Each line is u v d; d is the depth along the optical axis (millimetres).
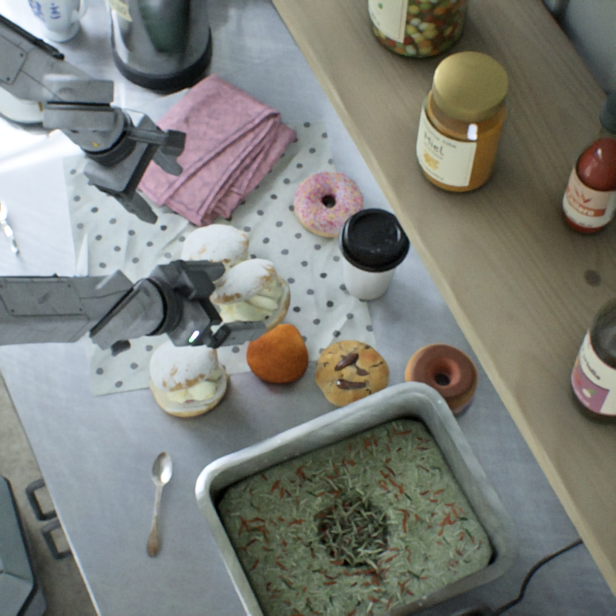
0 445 2864
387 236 1910
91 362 1952
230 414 1921
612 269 1317
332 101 1416
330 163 2107
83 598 2724
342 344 1954
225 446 1900
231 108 2111
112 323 1649
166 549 1833
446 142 1280
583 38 1438
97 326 1658
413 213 1341
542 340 1283
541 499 1873
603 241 1331
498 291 1305
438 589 1712
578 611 1805
